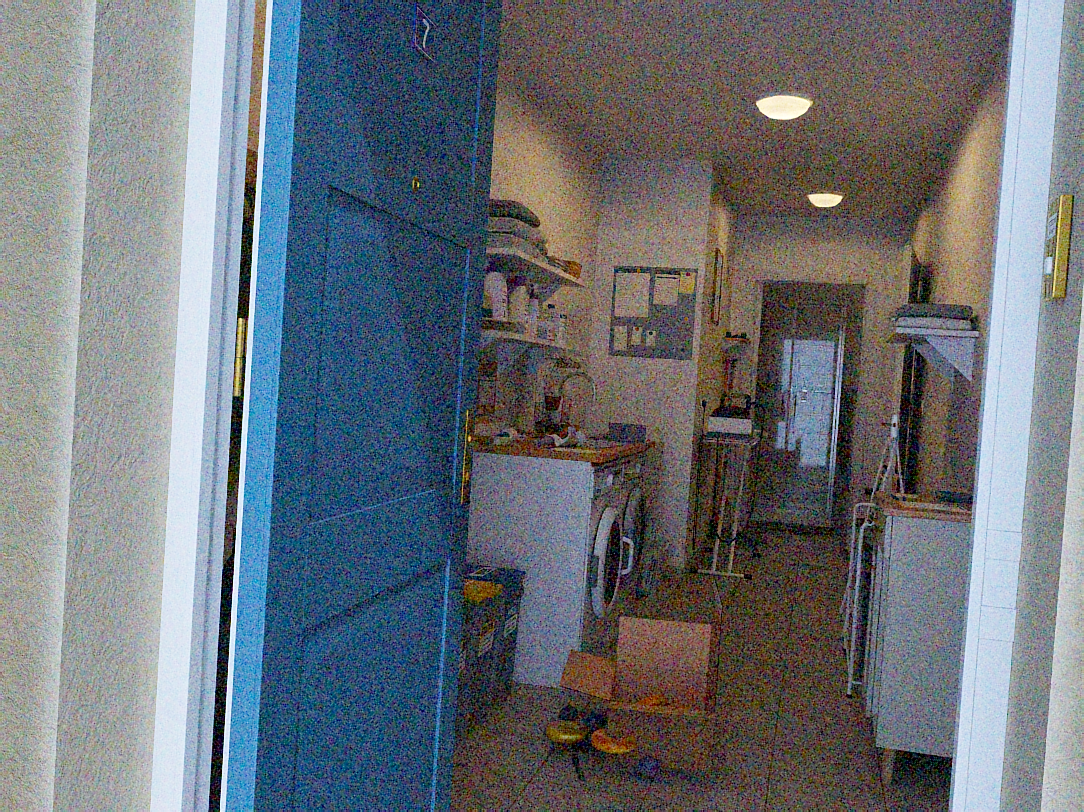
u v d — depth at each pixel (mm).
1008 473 1029
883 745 3174
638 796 2978
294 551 1409
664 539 6328
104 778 1192
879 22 3821
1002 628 1032
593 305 6521
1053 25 1014
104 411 1146
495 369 4649
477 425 4489
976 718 1039
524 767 3141
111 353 1151
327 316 1470
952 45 4014
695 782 3113
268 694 1365
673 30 4055
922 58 4189
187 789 1279
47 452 1108
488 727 3475
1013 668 1020
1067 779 860
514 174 4744
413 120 1737
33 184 1109
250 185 2390
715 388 7513
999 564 1032
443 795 2168
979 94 4459
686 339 6371
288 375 1356
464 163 2023
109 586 1176
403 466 1802
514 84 4648
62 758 1121
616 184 6476
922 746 3146
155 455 1241
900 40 3997
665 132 5698
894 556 3160
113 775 1207
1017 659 1004
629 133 5775
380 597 1754
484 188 2144
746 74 4556
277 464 1343
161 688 1274
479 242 2137
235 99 1293
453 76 1912
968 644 1039
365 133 1541
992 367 1030
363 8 1506
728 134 5648
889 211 7627
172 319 1254
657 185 6411
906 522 3150
